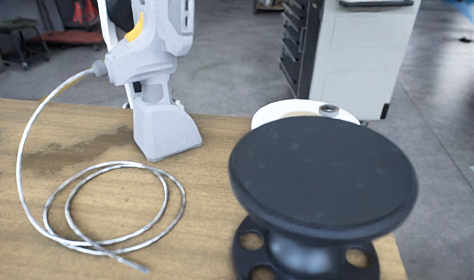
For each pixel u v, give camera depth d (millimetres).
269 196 223
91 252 324
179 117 452
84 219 366
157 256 324
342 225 199
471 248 1354
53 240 341
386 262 317
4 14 3499
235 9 5656
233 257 315
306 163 250
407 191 220
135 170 442
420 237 1404
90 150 483
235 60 3377
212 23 4780
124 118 567
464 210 1539
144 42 380
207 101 2552
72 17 4609
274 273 303
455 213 1523
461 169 1805
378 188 224
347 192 222
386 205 210
